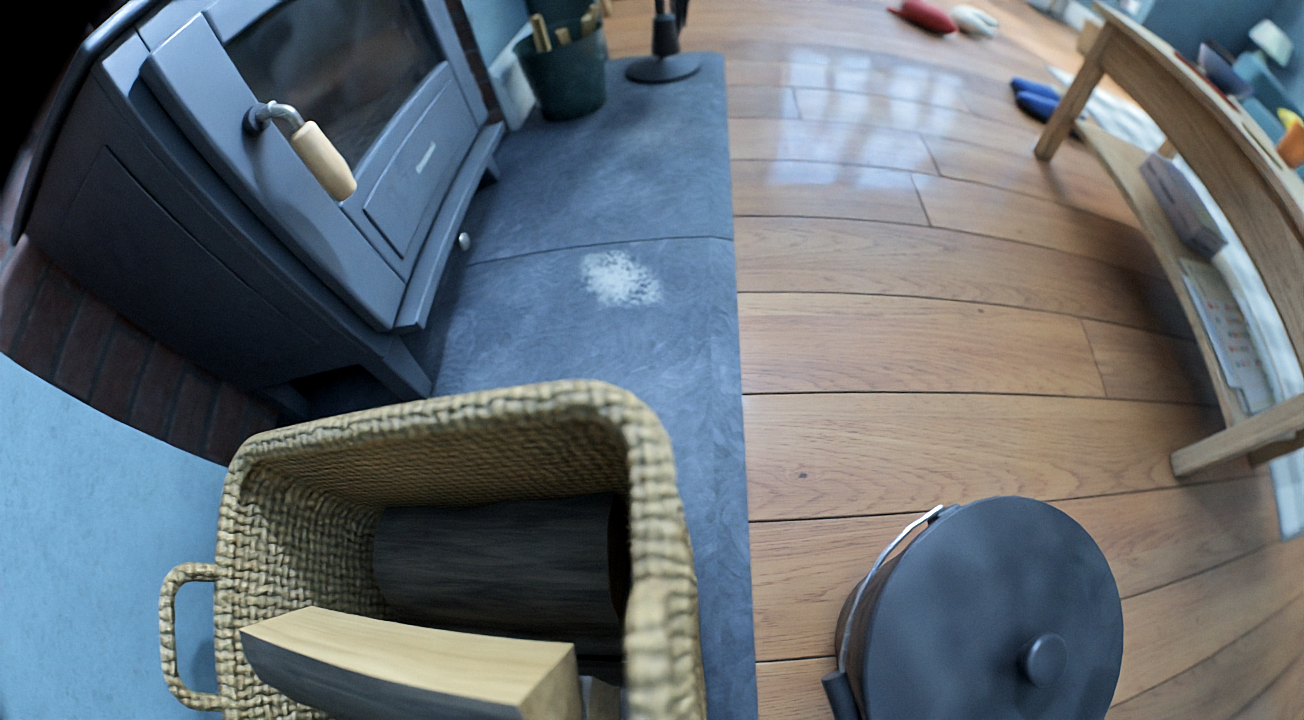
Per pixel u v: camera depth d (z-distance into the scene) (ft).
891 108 2.415
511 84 1.966
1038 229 2.126
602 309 1.785
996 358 1.832
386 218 1.085
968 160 2.276
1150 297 2.063
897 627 0.835
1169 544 1.606
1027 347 1.861
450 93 1.231
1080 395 1.805
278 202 0.609
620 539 1.214
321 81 0.957
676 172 2.049
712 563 1.514
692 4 3.029
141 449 0.377
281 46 0.639
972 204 2.136
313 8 0.575
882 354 1.807
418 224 1.279
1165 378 1.886
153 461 0.418
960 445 1.706
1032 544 0.876
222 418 1.215
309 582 0.856
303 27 0.630
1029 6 4.425
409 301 1.313
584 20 1.609
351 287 0.992
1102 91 3.172
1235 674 1.387
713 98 2.305
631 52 2.612
